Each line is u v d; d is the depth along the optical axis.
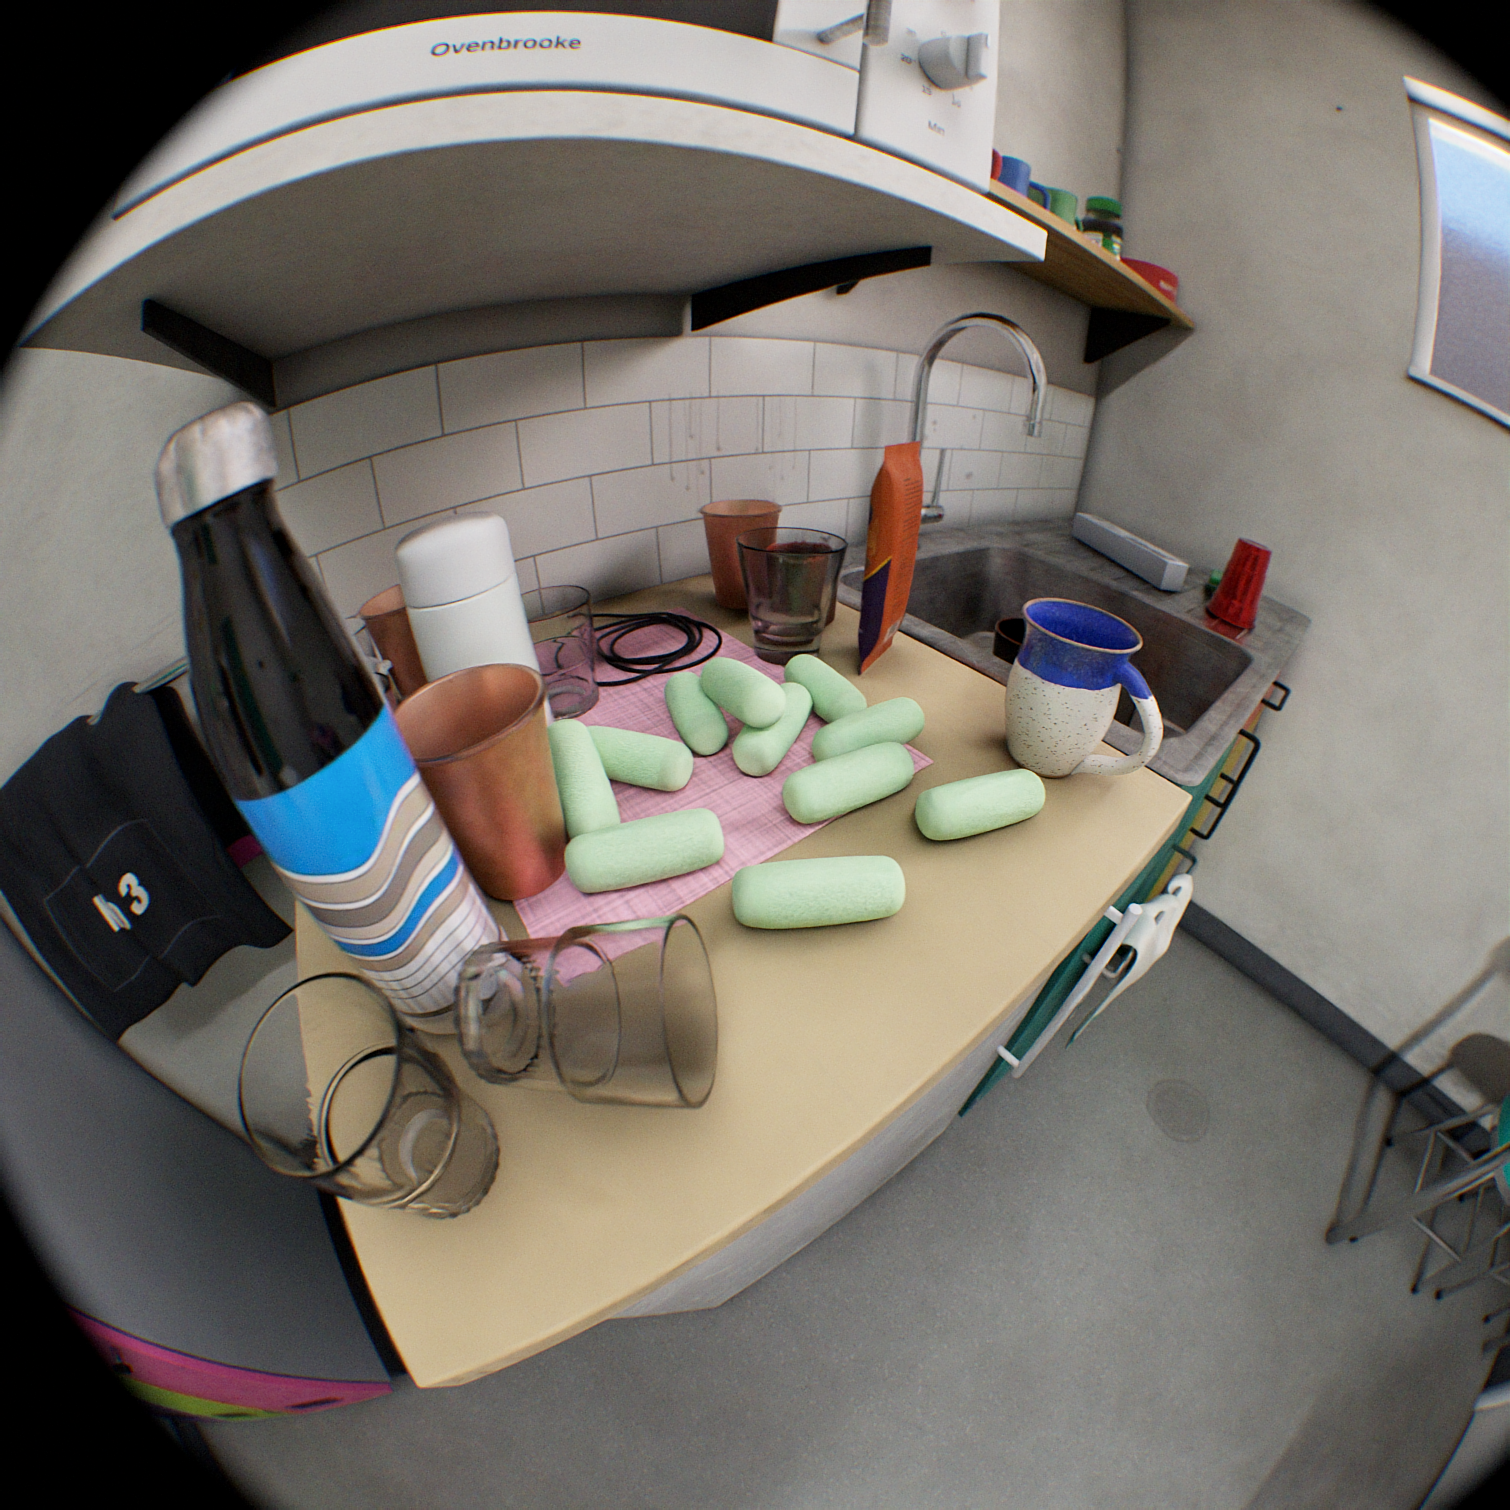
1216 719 0.483
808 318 0.558
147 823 0.244
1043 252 0.251
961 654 0.529
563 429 0.462
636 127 0.102
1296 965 1.131
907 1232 0.815
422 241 0.142
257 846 0.394
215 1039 0.412
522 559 0.512
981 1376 0.592
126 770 0.213
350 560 0.380
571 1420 0.451
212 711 0.091
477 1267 0.134
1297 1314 0.559
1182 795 0.389
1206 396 0.830
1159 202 0.636
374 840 0.144
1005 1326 0.666
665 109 0.101
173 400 0.155
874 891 0.268
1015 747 0.390
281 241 0.068
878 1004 0.251
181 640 0.273
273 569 0.096
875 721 0.371
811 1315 0.685
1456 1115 0.748
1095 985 1.250
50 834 0.142
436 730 0.250
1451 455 0.501
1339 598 0.807
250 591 0.090
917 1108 0.471
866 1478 0.434
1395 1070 0.915
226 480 0.071
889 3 0.076
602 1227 0.160
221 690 0.090
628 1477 0.382
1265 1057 1.064
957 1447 0.481
